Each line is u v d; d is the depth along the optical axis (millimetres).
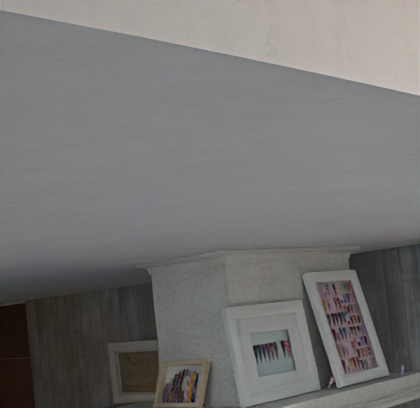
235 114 771
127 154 903
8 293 3827
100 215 1387
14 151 825
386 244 3056
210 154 954
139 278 3635
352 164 1130
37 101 653
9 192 1064
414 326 3255
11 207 1194
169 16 550
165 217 1510
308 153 1012
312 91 715
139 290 4290
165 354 2651
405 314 3283
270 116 794
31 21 480
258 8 618
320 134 904
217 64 608
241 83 666
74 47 535
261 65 622
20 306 4979
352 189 1392
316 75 665
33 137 775
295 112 787
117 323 4399
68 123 736
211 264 2520
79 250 1991
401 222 2158
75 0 496
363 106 790
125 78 618
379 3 743
